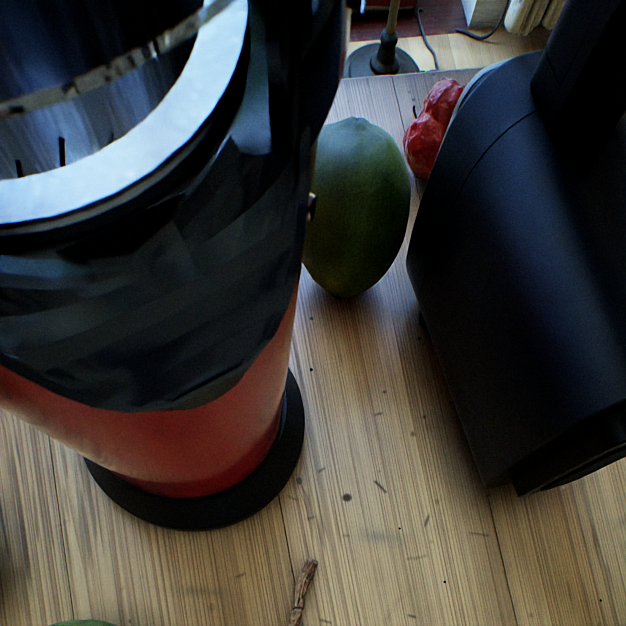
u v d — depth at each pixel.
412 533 0.250
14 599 0.234
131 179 0.073
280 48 0.060
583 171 0.153
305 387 0.255
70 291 0.074
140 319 0.078
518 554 0.253
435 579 0.249
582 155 0.153
